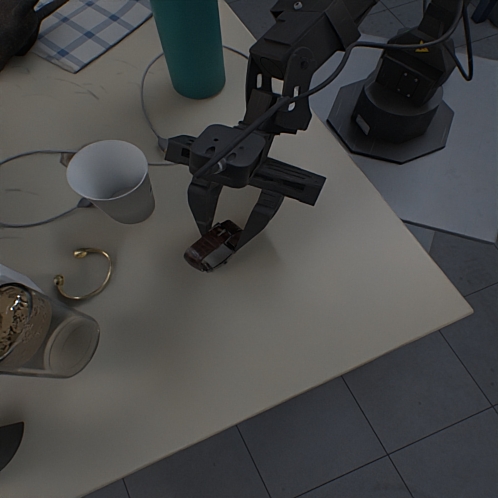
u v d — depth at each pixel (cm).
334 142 55.5
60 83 60.3
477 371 113.9
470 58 45.9
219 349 45.4
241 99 58.6
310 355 44.9
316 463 106.0
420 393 112.0
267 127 38.9
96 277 48.8
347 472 105.1
